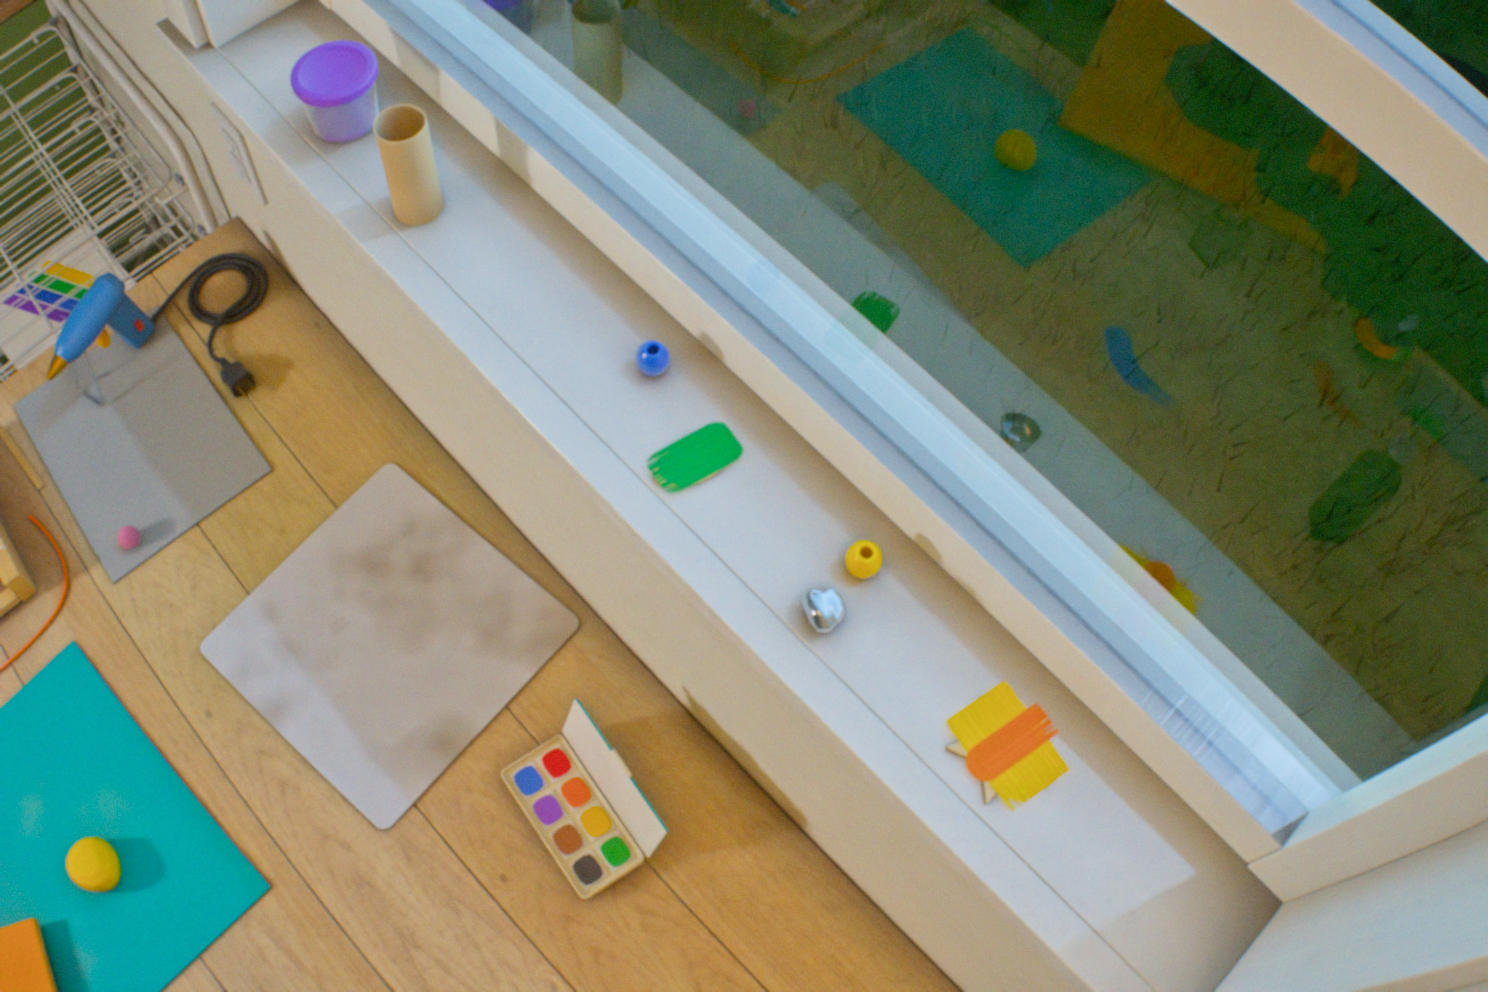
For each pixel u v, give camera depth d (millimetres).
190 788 1149
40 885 1085
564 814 1151
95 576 1244
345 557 1268
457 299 942
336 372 1374
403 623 1239
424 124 912
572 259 964
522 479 1153
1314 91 391
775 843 1161
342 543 1275
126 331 1327
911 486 828
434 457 1331
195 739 1172
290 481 1308
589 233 965
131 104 1653
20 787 1129
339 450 1328
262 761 1167
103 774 1144
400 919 1107
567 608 1260
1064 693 822
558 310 942
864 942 1121
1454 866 534
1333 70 379
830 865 1154
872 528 871
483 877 1131
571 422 897
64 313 1701
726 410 909
